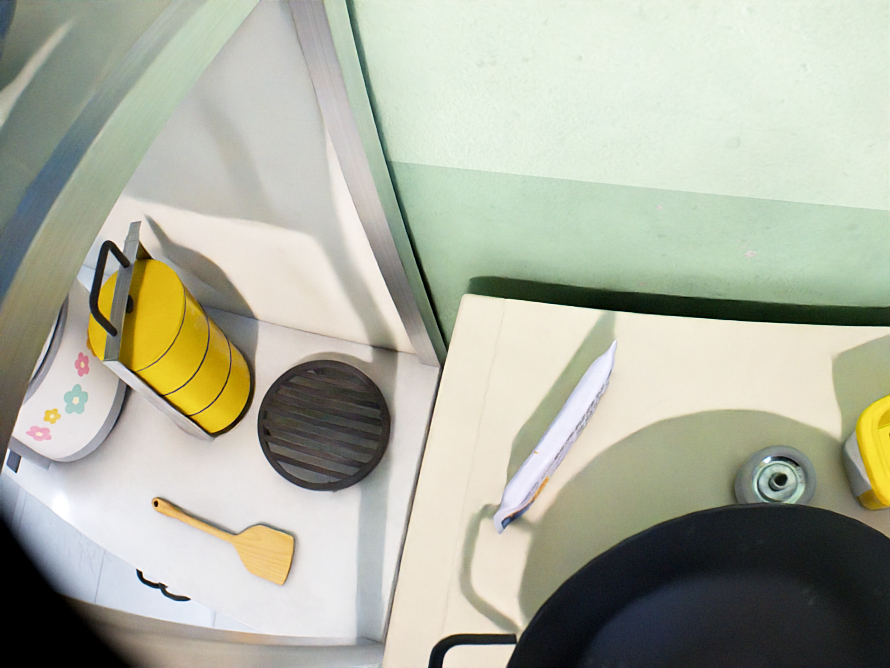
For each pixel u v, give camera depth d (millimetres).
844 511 380
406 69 398
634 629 310
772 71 366
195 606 937
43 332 129
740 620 318
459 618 327
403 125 437
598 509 391
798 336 490
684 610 321
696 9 342
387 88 412
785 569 324
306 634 427
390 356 667
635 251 515
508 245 530
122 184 174
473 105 416
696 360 477
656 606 320
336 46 343
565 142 431
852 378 460
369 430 602
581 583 293
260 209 501
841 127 390
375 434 583
